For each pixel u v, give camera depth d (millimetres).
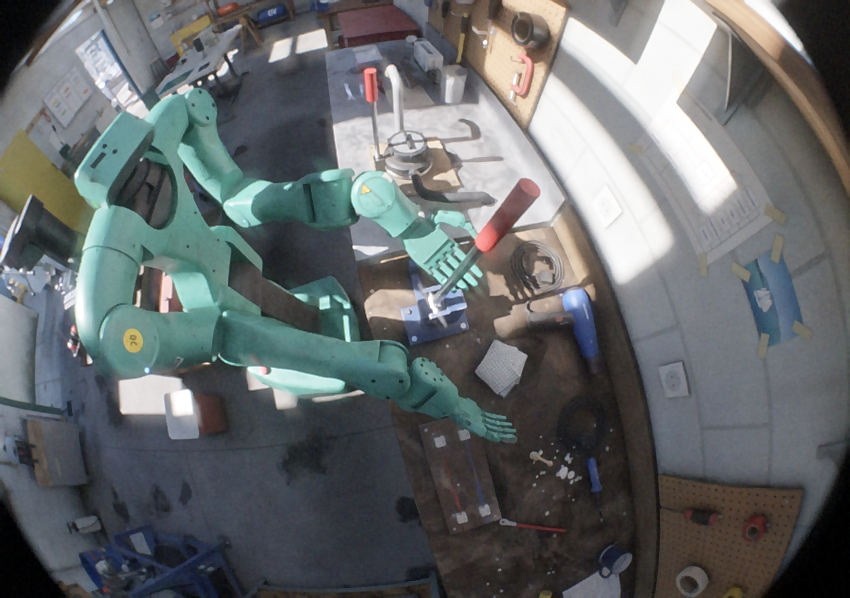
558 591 474
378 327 749
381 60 1173
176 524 1131
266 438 1432
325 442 1444
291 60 2780
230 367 1560
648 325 545
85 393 1366
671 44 222
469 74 1028
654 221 465
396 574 1165
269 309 771
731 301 298
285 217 502
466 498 596
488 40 765
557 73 573
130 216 244
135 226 254
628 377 619
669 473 449
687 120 286
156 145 281
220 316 455
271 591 963
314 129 2219
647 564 410
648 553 426
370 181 419
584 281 761
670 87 285
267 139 2201
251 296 667
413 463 638
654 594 318
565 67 533
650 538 441
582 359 721
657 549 398
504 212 306
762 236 207
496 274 800
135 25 1727
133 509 1088
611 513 560
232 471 1342
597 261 687
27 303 1604
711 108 222
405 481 1381
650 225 480
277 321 818
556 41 499
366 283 787
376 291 780
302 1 3452
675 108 300
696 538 266
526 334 745
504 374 674
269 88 2535
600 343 734
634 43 301
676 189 378
